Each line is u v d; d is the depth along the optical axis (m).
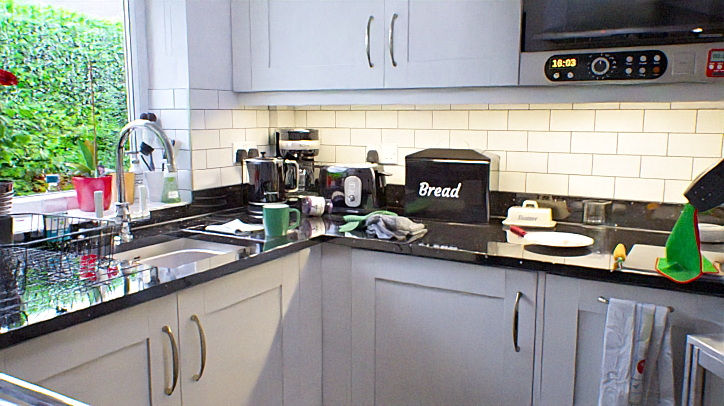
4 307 1.227
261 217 2.283
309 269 1.966
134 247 1.874
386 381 1.961
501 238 1.908
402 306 1.896
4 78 1.763
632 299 1.542
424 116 2.415
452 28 1.952
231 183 2.473
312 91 2.274
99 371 1.308
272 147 2.666
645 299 1.527
